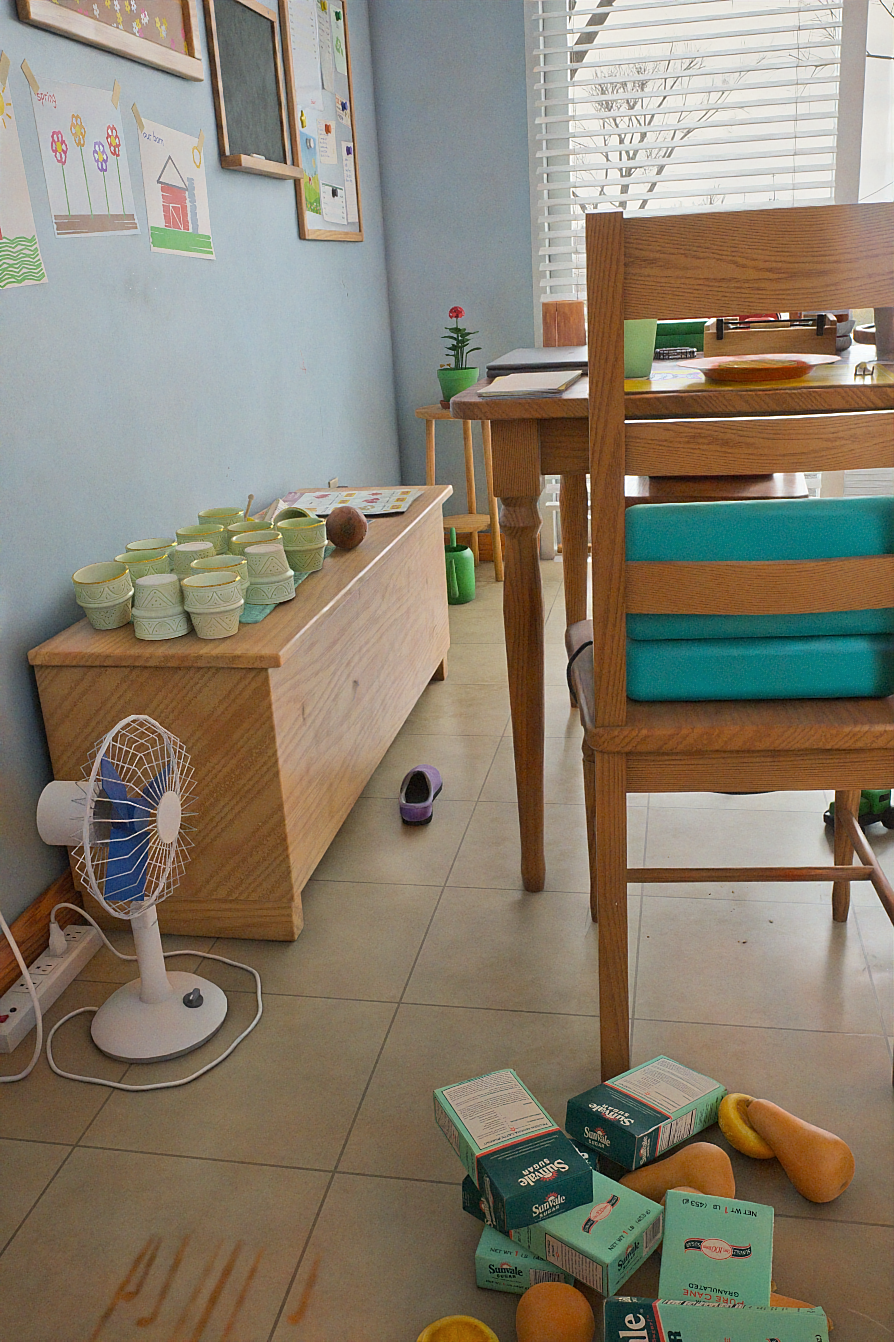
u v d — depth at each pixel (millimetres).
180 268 2108
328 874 1864
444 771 2221
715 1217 974
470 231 3472
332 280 3015
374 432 3437
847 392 1386
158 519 2032
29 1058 1456
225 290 2316
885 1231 1125
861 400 1386
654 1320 919
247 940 1690
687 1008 1479
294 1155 1269
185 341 2133
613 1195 1074
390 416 3622
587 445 1539
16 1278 1130
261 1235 1165
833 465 1056
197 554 1748
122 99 1884
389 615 2162
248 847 1632
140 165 1949
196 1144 1294
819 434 1046
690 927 1657
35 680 1650
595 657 1169
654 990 1519
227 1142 1294
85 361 1778
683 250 997
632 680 1244
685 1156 1150
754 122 3165
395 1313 1068
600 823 1240
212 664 1529
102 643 1595
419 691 2414
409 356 3630
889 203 967
